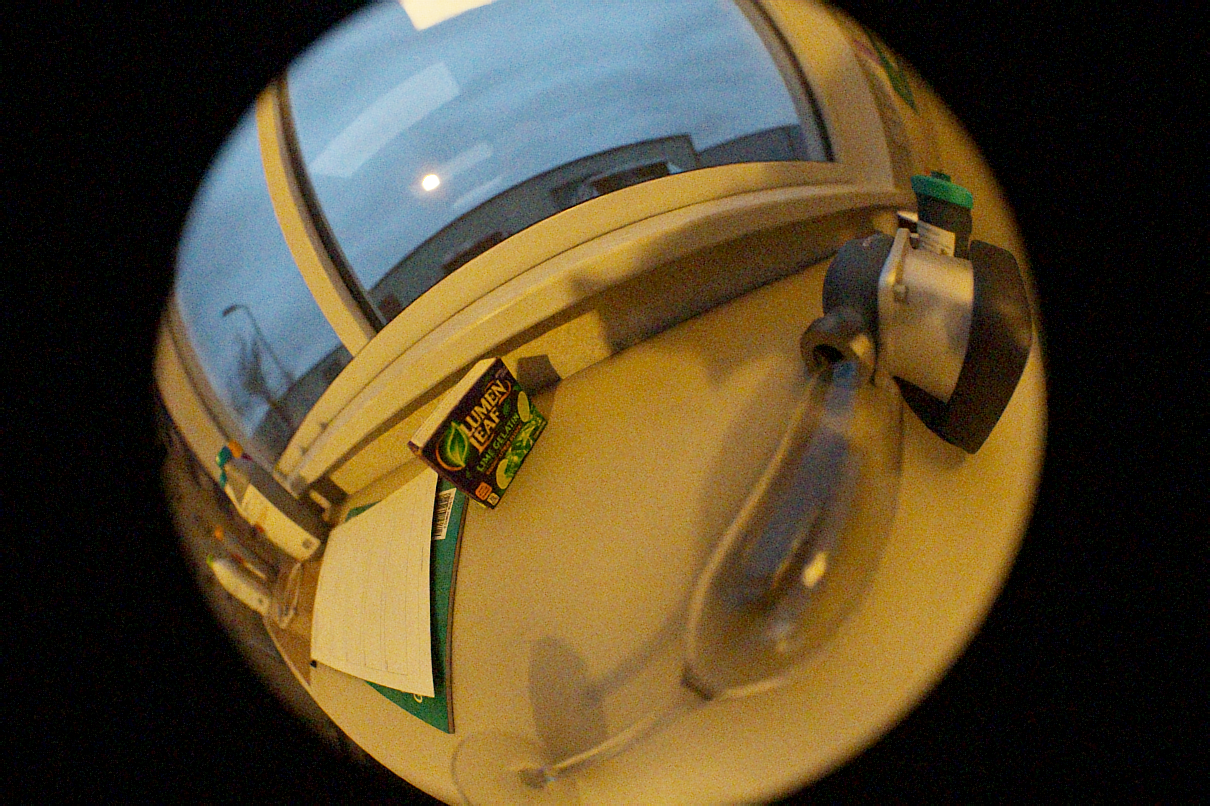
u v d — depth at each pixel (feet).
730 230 0.579
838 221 0.700
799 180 0.880
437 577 0.394
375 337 0.912
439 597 0.352
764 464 0.366
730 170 0.845
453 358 0.611
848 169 0.797
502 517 0.499
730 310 0.755
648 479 0.447
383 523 0.590
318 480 0.809
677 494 0.401
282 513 0.430
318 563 0.537
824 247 0.772
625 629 0.257
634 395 0.637
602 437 0.573
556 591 0.336
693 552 0.315
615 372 0.746
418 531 0.504
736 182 0.885
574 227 0.912
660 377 0.649
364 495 0.823
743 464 0.386
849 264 0.271
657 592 0.288
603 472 0.499
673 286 0.764
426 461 0.403
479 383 0.508
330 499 0.902
